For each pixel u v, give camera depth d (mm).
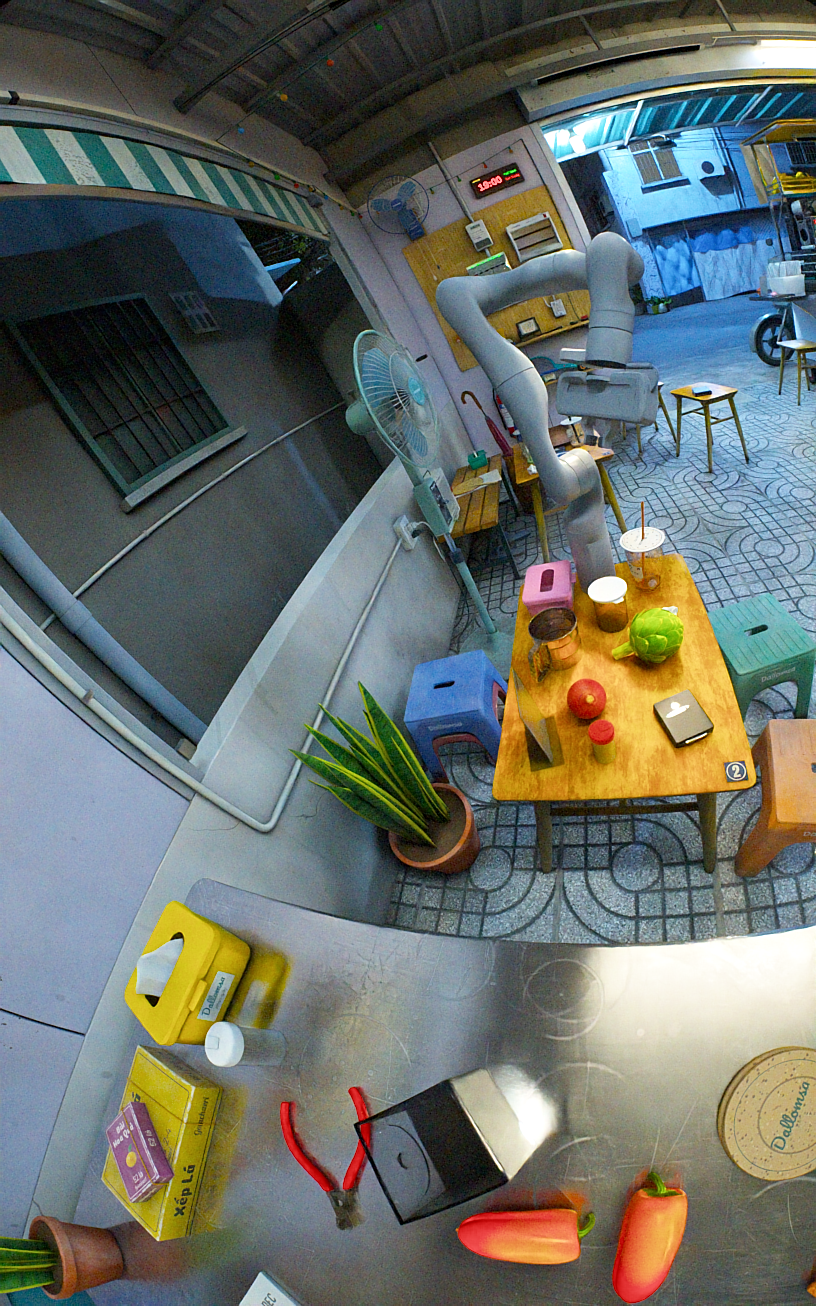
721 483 1694
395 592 1452
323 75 838
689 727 536
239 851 695
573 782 597
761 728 880
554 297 2136
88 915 421
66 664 484
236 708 791
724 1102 121
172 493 1595
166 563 1542
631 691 657
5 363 867
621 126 1470
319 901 843
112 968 422
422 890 1066
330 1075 244
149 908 509
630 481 2124
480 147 1449
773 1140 83
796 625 746
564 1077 186
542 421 657
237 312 2045
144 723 1354
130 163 496
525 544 2154
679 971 204
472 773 1287
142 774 563
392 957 313
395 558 1499
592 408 525
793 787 546
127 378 1358
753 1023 150
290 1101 232
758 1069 123
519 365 617
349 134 1463
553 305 2166
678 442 2008
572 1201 113
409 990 284
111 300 1215
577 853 940
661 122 1339
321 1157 185
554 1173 134
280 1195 160
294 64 700
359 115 1292
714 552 1410
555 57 762
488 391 2801
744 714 828
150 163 552
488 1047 224
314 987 316
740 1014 159
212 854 642
